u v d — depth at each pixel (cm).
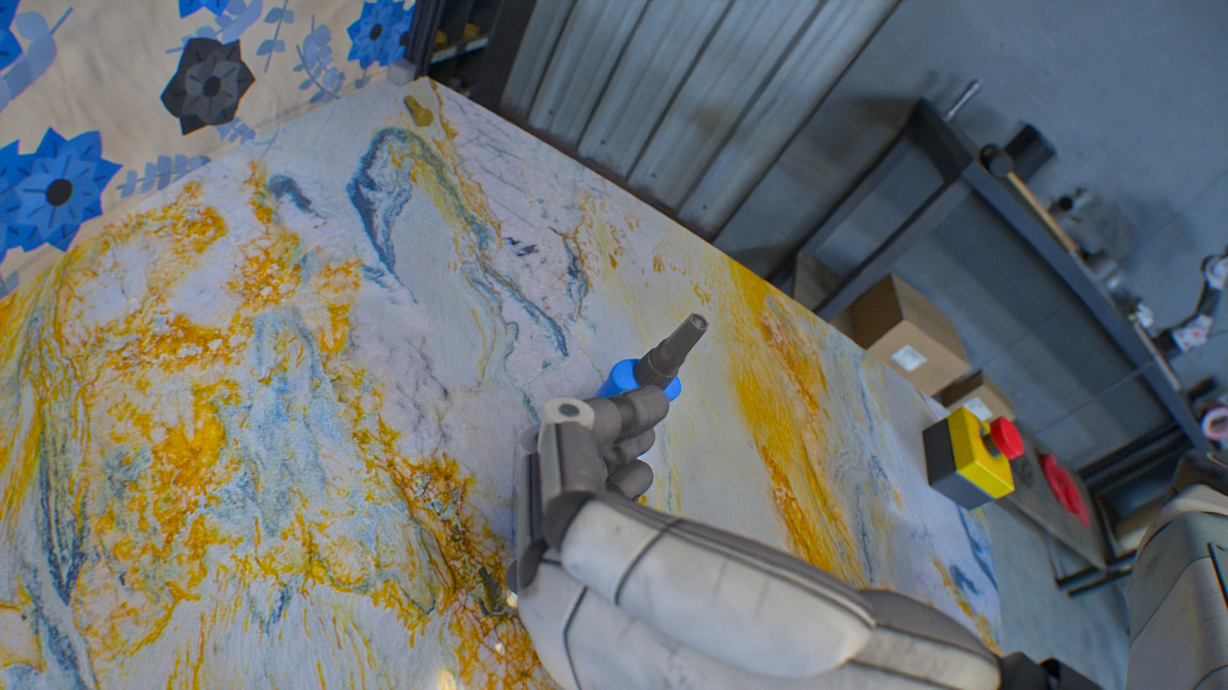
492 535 22.0
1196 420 104.6
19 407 13.0
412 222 30.9
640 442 17.9
